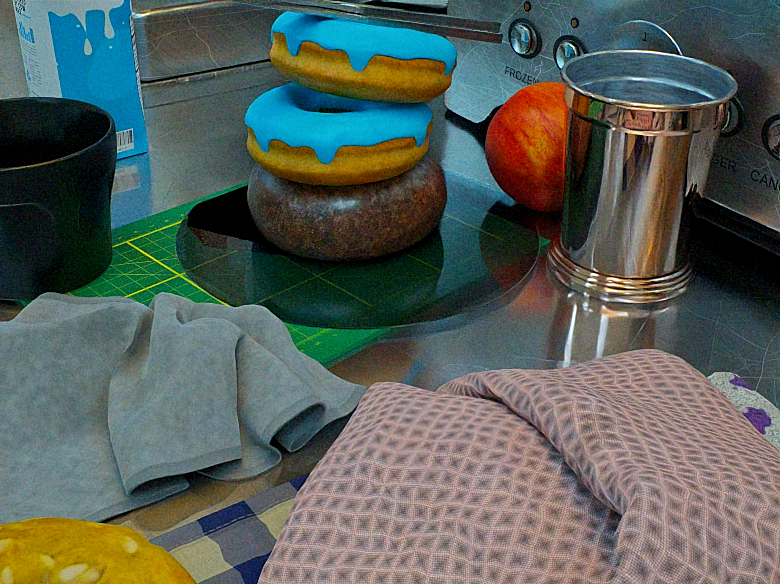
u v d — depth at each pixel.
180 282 0.512
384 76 0.482
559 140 0.551
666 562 0.233
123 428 0.391
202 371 0.396
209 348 0.404
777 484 0.268
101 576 0.290
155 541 0.360
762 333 0.485
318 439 0.412
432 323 0.488
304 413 0.407
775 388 0.446
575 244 0.513
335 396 0.432
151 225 0.566
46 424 0.405
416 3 0.912
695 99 0.514
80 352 0.415
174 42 0.768
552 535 0.270
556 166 0.554
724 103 0.467
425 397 0.335
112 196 0.604
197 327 0.410
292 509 0.312
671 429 0.296
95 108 0.517
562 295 0.513
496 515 0.279
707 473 0.266
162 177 0.629
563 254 0.529
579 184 0.495
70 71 0.604
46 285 0.493
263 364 0.417
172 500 0.379
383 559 0.284
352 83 0.481
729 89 0.484
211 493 0.383
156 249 0.542
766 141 0.506
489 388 0.338
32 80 0.622
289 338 0.438
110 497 0.376
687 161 0.472
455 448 0.303
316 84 0.487
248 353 0.427
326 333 0.474
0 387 0.410
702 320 0.494
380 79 0.482
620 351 0.470
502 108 0.576
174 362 0.397
